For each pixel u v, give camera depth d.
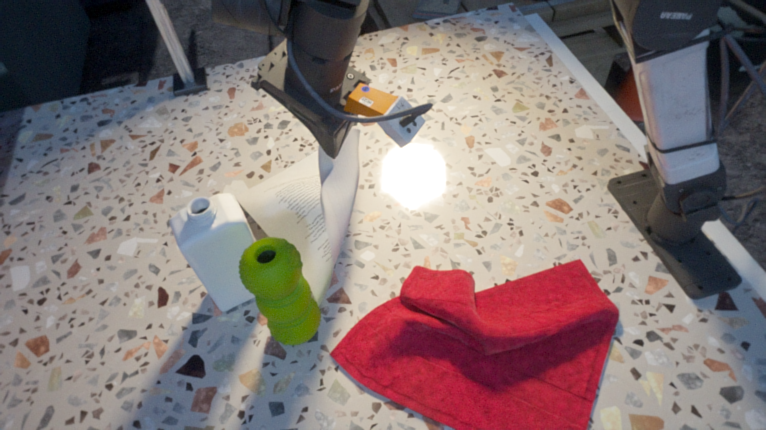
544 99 0.870
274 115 0.891
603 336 0.599
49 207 0.791
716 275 0.632
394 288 0.662
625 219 0.705
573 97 0.868
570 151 0.791
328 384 0.590
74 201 0.796
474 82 0.911
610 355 0.589
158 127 0.892
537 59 0.939
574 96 0.870
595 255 0.673
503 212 0.727
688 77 0.463
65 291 0.693
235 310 0.658
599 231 0.696
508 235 0.702
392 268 0.681
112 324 0.657
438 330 0.597
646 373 0.574
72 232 0.757
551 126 0.828
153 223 0.757
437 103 0.882
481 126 0.839
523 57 0.946
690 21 0.396
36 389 0.610
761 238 1.599
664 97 0.481
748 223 1.637
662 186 0.568
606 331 0.603
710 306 0.618
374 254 0.697
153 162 0.838
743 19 2.079
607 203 0.725
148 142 0.869
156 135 0.879
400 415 0.563
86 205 0.789
